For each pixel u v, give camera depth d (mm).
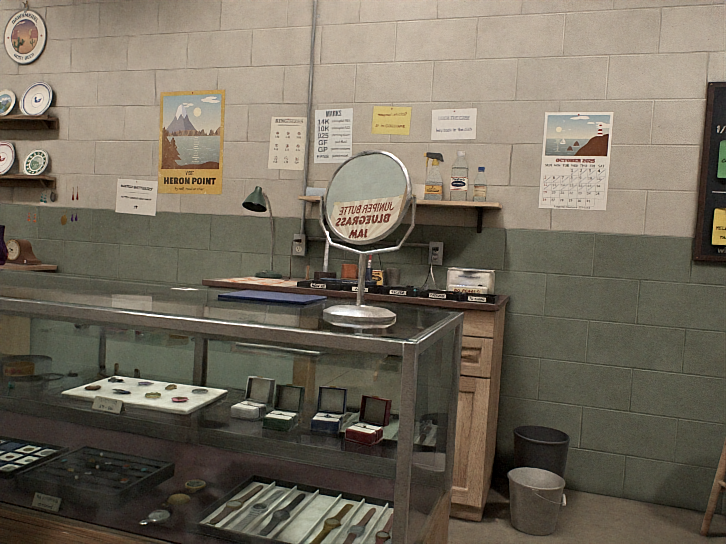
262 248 3328
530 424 2925
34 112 3723
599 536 2415
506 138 2924
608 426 2820
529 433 2849
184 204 3469
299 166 3249
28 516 1239
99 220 3648
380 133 3110
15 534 1250
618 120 2773
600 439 2832
